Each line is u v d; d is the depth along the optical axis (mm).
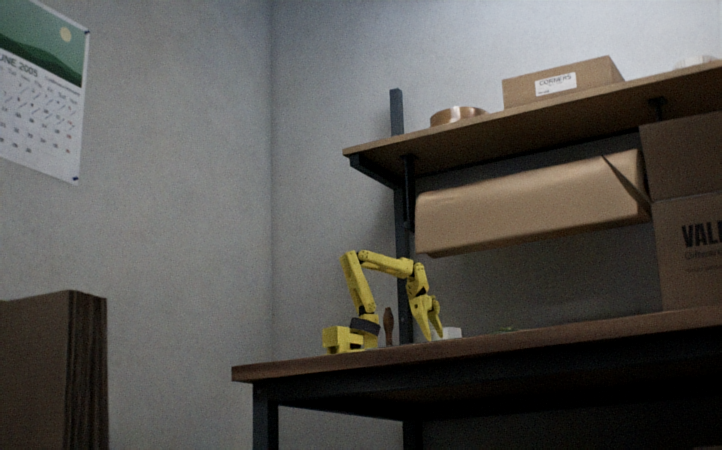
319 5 3071
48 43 2260
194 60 2762
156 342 2429
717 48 2366
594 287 2397
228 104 2875
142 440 2325
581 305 2404
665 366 1937
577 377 2055
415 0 2880
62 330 1290
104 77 2417
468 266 2591
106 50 2439
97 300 1342
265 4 3150
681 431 2208
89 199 2303
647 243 2351
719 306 1486
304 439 2735
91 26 2404
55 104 2248
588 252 2425
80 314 1308
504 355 1702
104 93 2408
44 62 2238
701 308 1500
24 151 2144
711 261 1634
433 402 2450
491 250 2567
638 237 2367
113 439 2241
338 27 3010
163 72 2629
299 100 3024
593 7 2570
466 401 2429
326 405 2131
